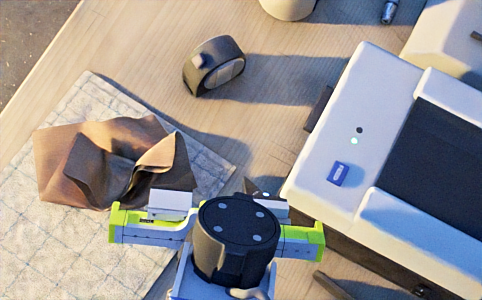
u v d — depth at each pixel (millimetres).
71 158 860
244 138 954
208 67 910
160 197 687
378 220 789
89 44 974
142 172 895
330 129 831
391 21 1035
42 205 892
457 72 957
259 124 962
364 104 845
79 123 926
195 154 934
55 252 876
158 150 863
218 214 565
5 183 896
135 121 914
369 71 860
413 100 854
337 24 1024
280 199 713
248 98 973
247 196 592
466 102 847
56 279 866
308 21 1021
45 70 955
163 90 964
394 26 1033
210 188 922
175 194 694
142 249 888
